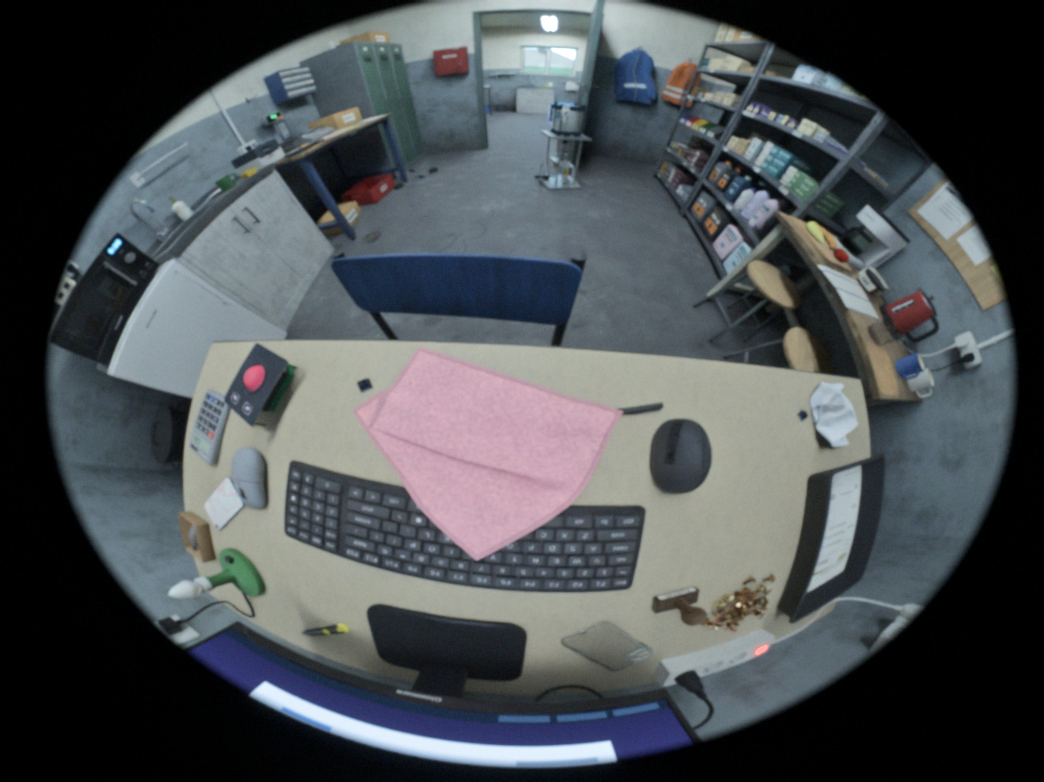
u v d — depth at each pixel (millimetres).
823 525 199
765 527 252
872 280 432
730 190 1006
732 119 608
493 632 193
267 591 178
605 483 280
